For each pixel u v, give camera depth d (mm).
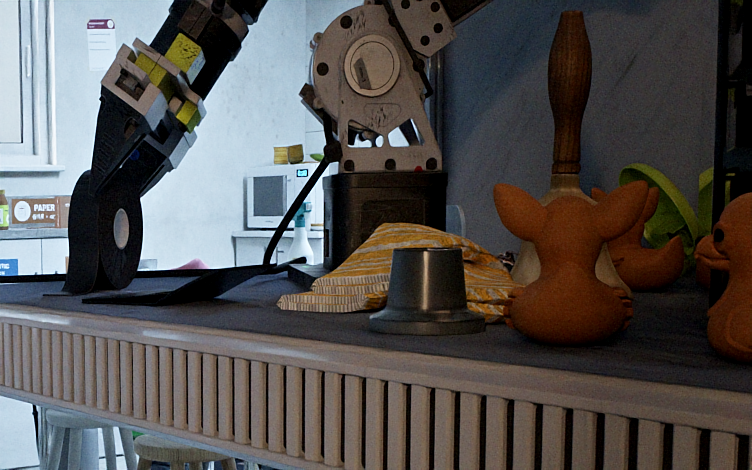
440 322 581
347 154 923
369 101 917
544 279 538
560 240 534
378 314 606
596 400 409
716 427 373
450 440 469
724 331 453
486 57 1225
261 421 567
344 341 566
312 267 1003
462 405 461
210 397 599
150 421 646
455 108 1264
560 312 508
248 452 574
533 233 545
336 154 913
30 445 5217
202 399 609
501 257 1101
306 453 540
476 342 551
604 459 409
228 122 6125
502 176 1219
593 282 505
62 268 5216
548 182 1172
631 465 404
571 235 533
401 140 5762
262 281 1023
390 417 494
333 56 923
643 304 730
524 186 1196
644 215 847
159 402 642
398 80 913
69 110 5696
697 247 468
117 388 675
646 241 1086
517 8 1188
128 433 3573
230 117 6128
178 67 889
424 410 479
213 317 702
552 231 537
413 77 918
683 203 950
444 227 926
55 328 725
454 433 469
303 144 6360
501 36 1207
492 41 1217
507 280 724
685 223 976
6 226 5099
